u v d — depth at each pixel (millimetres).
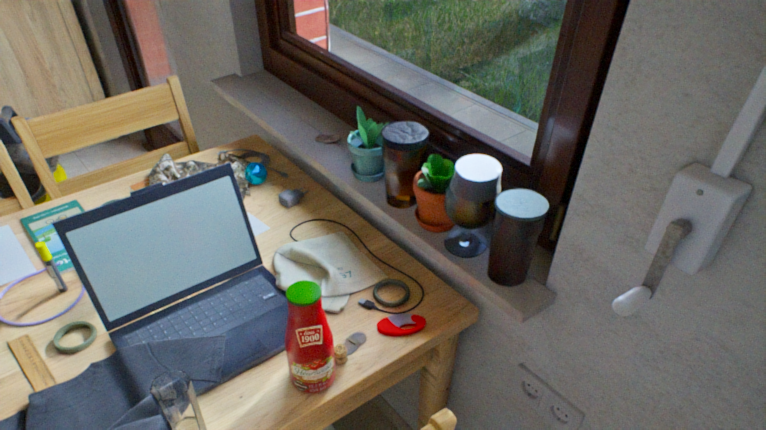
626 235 814
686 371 832
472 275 1004
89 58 2851
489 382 1260
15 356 1052
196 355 1018
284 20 1470
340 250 1249
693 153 691
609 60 801
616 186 793
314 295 854
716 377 797
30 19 2642
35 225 1329
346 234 1300
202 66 1843
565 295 959
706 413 836
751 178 653
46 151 1513
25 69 2731
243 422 938
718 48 627
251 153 1557
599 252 864
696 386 829
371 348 1049
